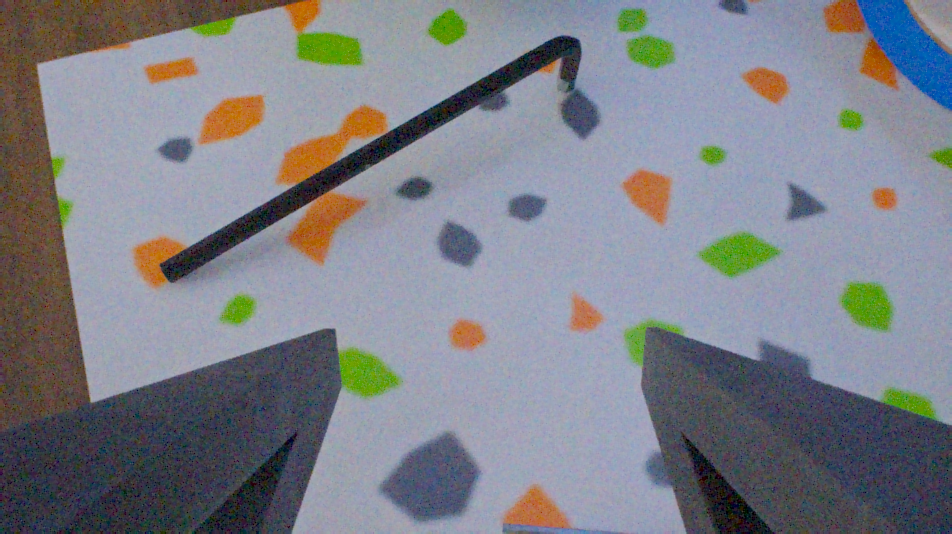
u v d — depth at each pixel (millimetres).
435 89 246
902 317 205
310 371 105
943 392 193
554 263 211
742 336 200
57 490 59
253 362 96
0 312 200
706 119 242
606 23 266
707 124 241
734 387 84
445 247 213
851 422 72
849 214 223
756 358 197
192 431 73
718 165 232
